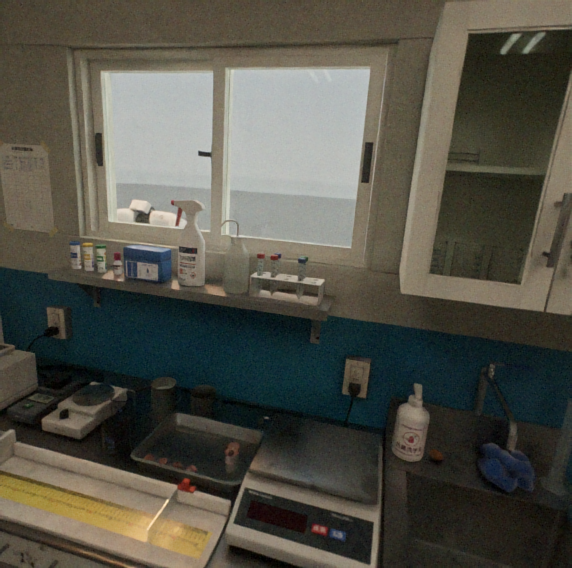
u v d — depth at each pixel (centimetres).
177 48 113.3
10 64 125.6
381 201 105.4
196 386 122.3
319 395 123.8
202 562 73.7
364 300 112.9
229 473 97.3
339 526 76.7
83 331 143.4
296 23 100.7
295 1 99.6
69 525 79.7
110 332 140.2
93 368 145.0
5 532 80.0
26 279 144.9
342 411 123.0
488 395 109.7
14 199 137.6
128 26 112.6
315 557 73.1
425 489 102.2
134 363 140.6
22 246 141.8
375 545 74.0
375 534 75.3
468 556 102.7
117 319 138.0
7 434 95.3
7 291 148.7
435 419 113.9
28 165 132.7
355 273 111.8
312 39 100.6
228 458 99.9
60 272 120.6
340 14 97.6
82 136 128.3
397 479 99.6
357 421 122.4
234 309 124.8
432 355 111.3
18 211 138.3
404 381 115.3
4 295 149.6
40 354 151.8
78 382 125.2
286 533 76.3
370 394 119.1
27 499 85.3
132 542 76.8
